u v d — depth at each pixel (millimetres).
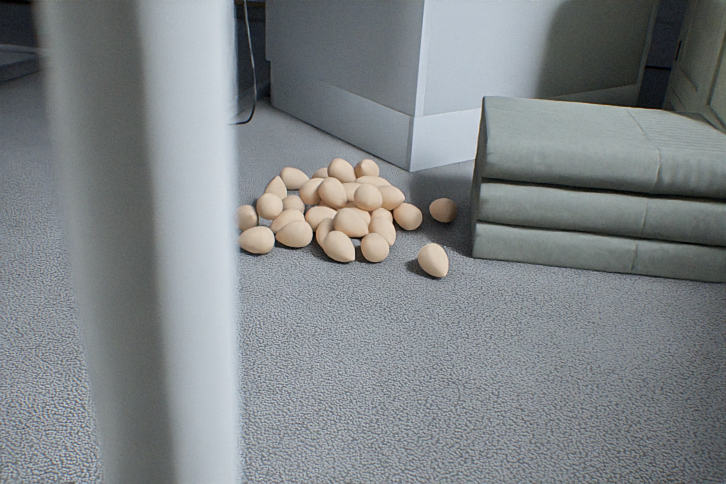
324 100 1684
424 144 1475
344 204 1187
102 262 65
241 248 1119
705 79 1496
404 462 709
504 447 737
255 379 817
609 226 1082
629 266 1102
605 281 1086
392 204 1190
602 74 1741
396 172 1477
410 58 1404
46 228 1146
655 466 724
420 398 803
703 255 1081
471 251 1155
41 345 855
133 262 65
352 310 968
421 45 1372
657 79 2492
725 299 1055
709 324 986
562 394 824
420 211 1208
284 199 1209
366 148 1588
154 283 66
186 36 59
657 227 1069
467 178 1468
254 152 1543
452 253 1145
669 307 1023
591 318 983
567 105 1253
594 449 742
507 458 722
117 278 66
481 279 1069
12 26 2730
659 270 1097
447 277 1069
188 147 63
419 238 1189
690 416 800
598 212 1072
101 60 57
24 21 2843
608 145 1049
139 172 61
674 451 746
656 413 801
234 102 1720
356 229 1100
